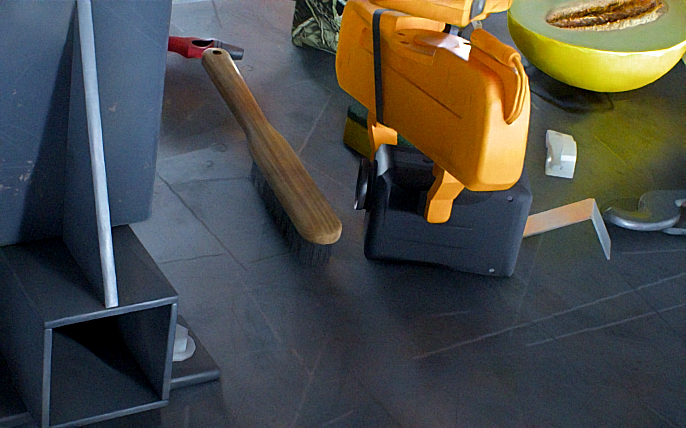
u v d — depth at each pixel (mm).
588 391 889
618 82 1210
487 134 848
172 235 967
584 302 975
